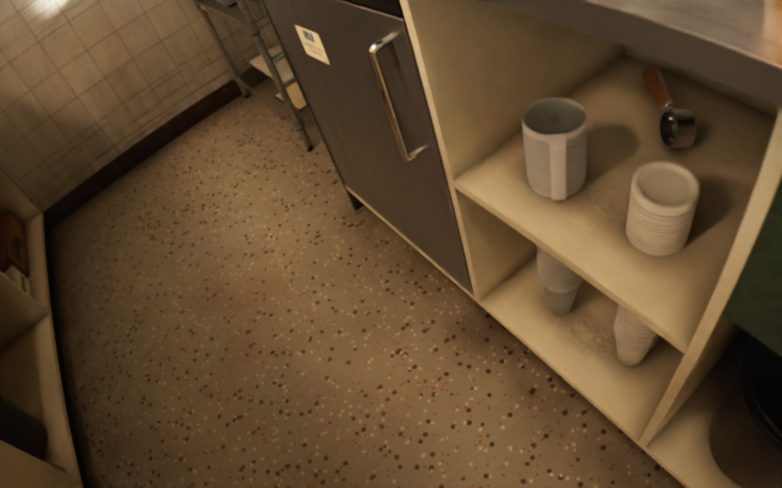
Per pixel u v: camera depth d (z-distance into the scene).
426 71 0.685
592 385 0.914
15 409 1.120
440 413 1.092
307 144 1.871
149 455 1.215
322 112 1.234
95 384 1.434
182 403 1.301
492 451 1.001
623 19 0.332
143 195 2.067
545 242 0.704
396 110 0.854
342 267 1.463
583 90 0.904
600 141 0.803
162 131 2.261
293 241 1.594
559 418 1.003
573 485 0.902
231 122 2.241
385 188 1.191
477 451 1.011
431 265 1.375
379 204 1.323
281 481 1.083
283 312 1.415
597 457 0.923
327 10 0.819
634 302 0.600
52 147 1.974
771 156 0.308
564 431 0.981
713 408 0.801
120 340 1.529
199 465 1.161
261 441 1.165
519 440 0.999
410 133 0.867
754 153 0.688
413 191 1.041
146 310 1.586
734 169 0.681
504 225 1.011
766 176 0.322
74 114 1.964
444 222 1.000
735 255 0.395
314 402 1.199
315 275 1.472
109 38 1.887
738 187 0.658
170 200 1.970
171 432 1.247
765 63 0.253
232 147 2.089
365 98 0.938
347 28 0.802
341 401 1.182
